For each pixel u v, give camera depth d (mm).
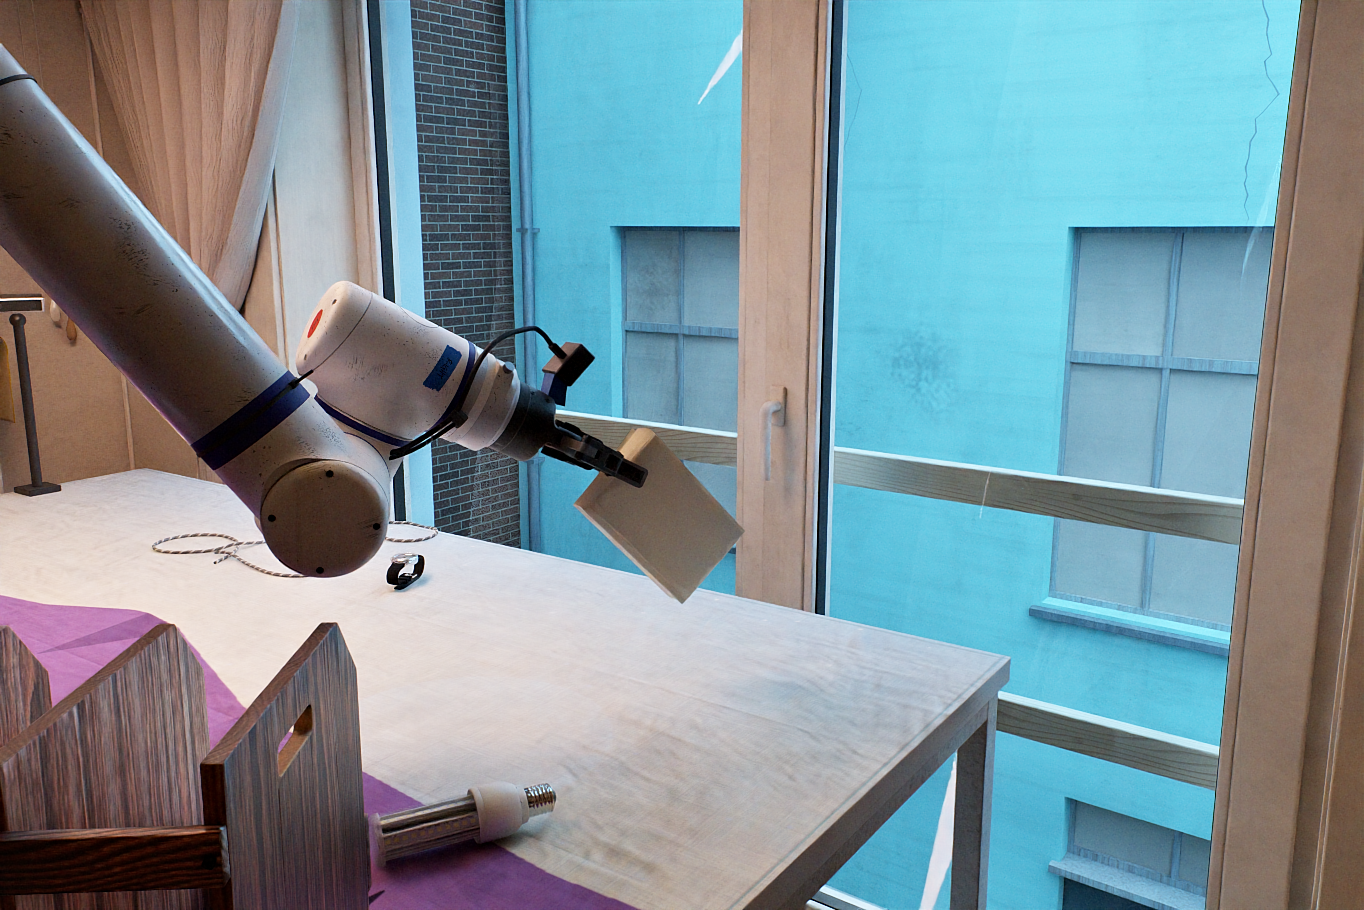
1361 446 1457
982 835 1413
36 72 2652
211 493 2227
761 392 1982
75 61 2717
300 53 2399
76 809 648
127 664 707
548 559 1793
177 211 2397
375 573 1722
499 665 1366
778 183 1871
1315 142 1416
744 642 1441
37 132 826
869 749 1151
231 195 2293
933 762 1237
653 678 1327
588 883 919
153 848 573
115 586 1664
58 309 2711
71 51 2708
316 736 729
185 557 1806
